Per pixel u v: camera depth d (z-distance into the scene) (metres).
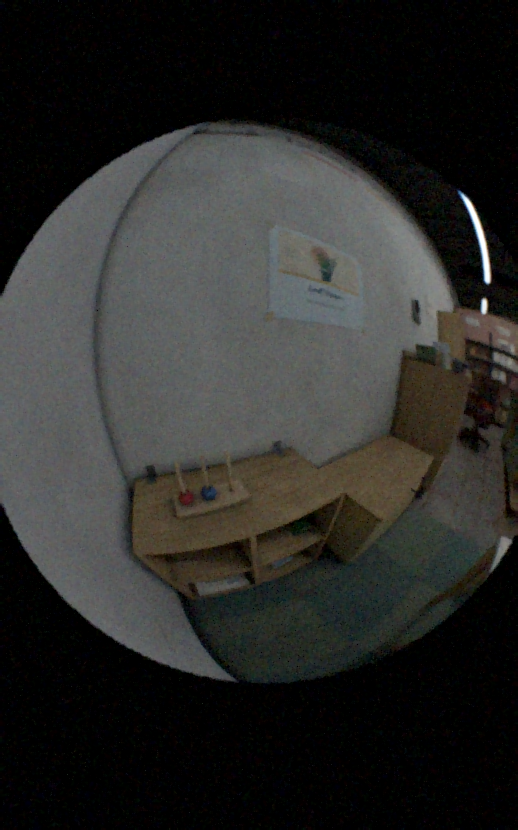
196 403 0.534
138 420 0.462
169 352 0.461
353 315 0.718
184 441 0.544
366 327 0.776
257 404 0.625
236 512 0.417
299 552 0.661
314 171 0.375
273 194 0.399
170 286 0.405
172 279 0.400
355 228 0.602
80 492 0.182
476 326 1.801
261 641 0.195
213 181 0.285
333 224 0.548
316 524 0.596
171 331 0.447
